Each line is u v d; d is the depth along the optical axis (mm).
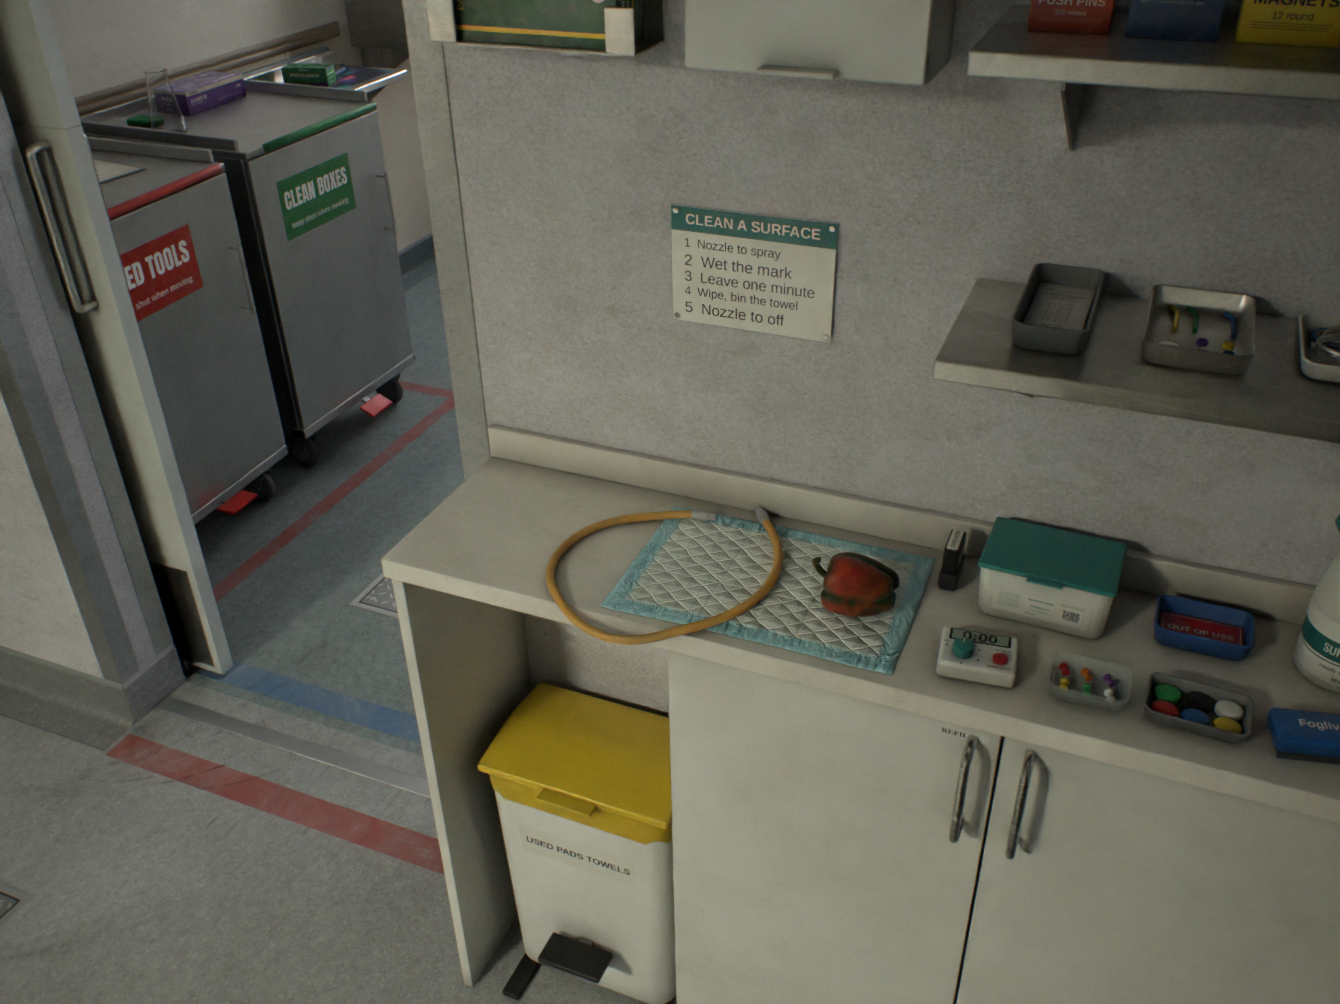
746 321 1469
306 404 3343
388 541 3158
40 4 1939
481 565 1502
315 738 2520
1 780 2431
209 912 2140
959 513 1492
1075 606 1334
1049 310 1215
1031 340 1148
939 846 1395
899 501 1518
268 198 3039
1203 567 1386
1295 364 1122
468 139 1500
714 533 1552
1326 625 1246
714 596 1434
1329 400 1059
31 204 2083
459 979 2012
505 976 2015
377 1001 1979
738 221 1405
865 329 1415
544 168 1478
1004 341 1178
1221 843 1231
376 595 2949
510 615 1858
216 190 2856
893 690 1292
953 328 1207
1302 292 1203
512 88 1439
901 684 1295
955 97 1241
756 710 1401
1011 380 1124
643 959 1885
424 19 1437
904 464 1487
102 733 2544
